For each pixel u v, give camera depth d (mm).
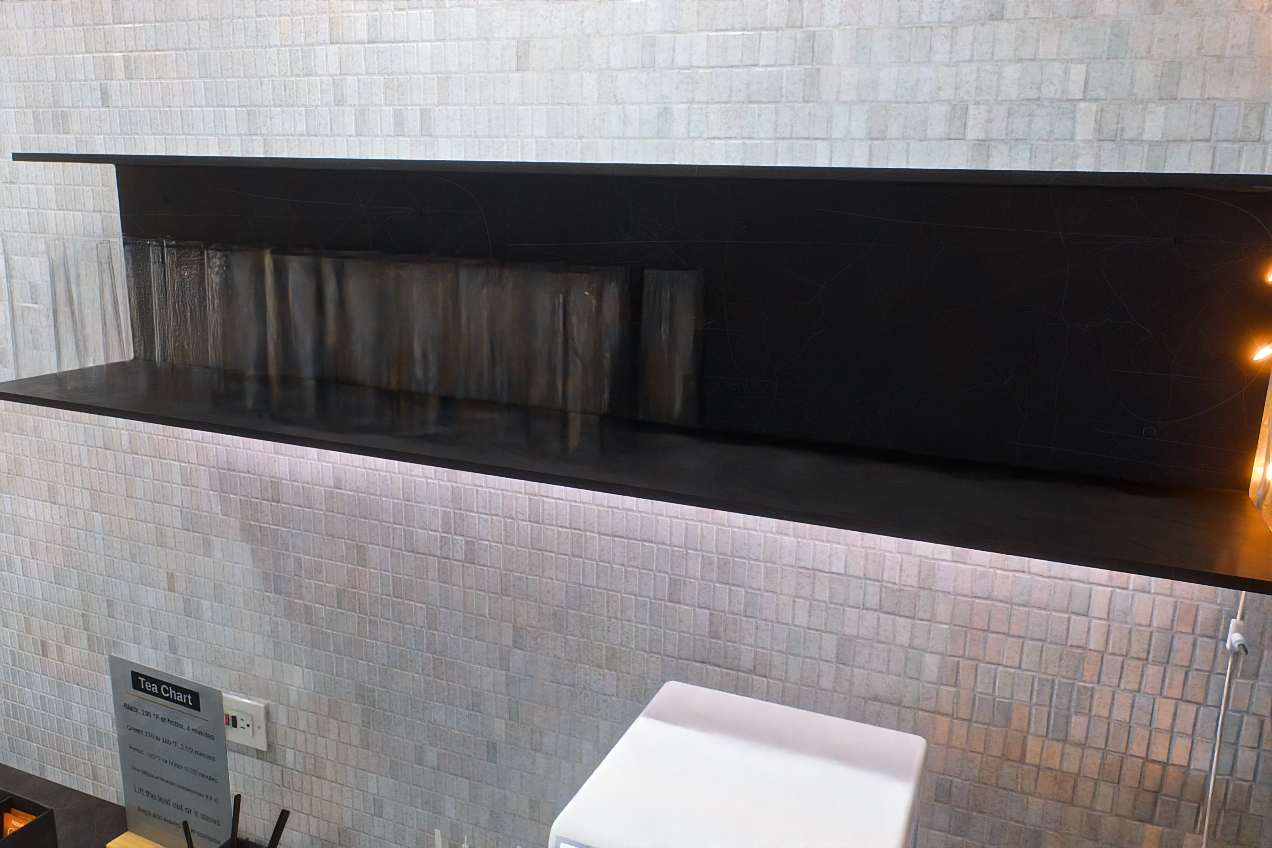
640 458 880
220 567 1314
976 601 932
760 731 872
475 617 1166
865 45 866
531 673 1152
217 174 1168
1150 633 877
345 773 1305
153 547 1357
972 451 898
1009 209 843
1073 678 912
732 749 843
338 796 1320
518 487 1104
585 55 967
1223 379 808
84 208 1272
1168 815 905
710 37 916
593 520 1075
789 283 930
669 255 971
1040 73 818
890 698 986
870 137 880
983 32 828
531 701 1161
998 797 964
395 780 1273
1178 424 828
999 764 957
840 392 934
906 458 902
